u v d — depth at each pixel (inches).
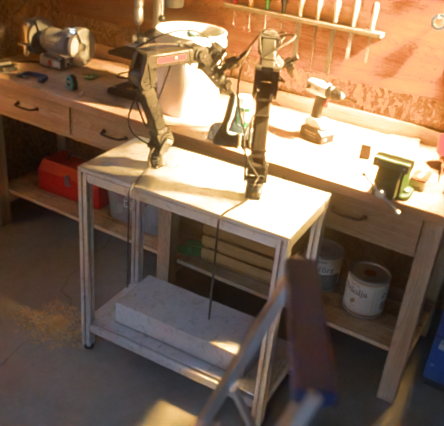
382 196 81.89
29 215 143.66
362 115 109.87
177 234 114.79
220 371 95.64
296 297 43.52
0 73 118.68
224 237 113.48
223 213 81.11
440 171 94.40
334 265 110.16
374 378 105.77
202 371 95.39
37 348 105.16
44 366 101.59
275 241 78.69
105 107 108.52
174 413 95.19
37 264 126.73
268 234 78.70
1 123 128.79
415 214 84.99
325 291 112.46
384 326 105.13
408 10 99.03
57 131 118.02
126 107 109.43
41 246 132.70
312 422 95.98
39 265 126.49
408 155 100.26
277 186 90.16
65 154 137.59
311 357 38.16
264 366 88.09
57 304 115.96
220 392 54.41
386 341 101.69
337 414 97.87
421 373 107.88
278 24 111.29
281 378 96.79
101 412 94.14
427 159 100.13
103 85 119.09
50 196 135.25
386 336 102.83
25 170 147.71
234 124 98.61
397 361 97.26
